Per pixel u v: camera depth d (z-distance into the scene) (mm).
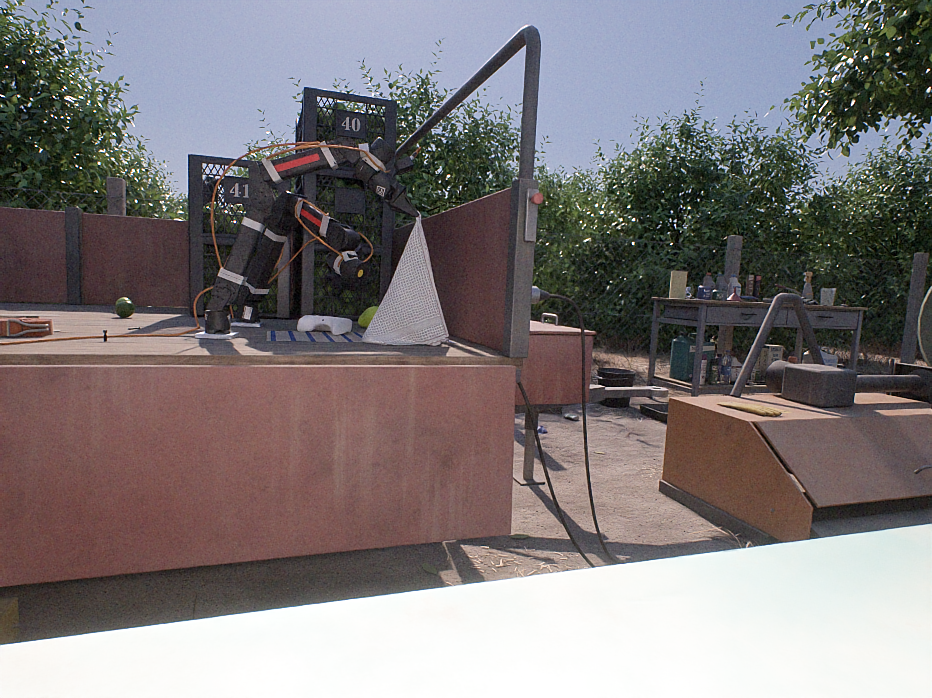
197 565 1124
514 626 130
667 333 8866
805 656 124
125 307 1948
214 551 1133
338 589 1649
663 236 8521
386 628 127
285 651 118
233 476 1137
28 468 1025
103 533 1069
